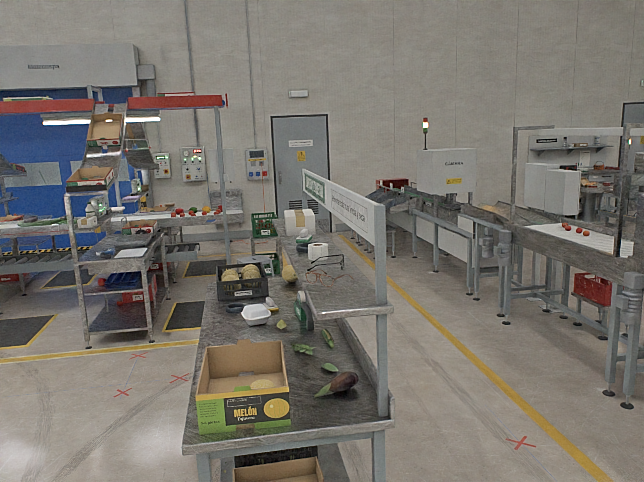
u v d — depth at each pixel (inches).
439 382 149.61
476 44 365.83
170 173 347.54
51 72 313.19
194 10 332.96
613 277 133.20
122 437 128.76
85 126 334.76
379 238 64.65
